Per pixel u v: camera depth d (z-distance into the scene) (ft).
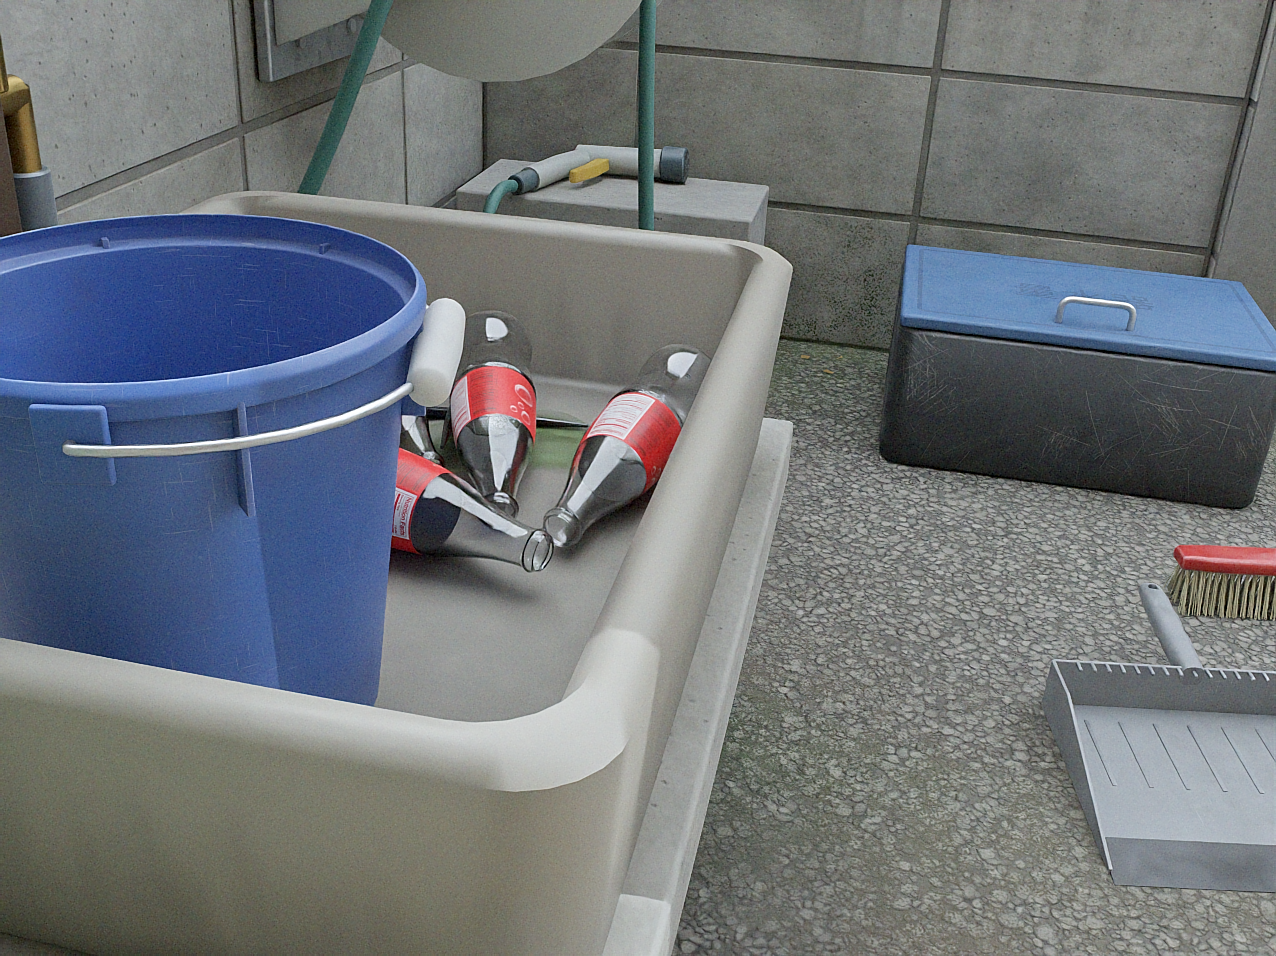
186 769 1.401
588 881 1.453
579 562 2.437
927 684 3.669
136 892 1.544
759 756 3.340
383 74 4.803
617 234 3.076
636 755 1.528
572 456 2.842
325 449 1.598
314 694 1.789
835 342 6.106
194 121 3.533
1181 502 4.800
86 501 1.484
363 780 1.346
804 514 4.564
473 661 2.131
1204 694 3.563
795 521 4.513
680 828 1.941
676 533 1.758
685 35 5.620
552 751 1.338
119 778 1.435
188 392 1.418
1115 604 4.114
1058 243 5.674
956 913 2.872
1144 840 3.081
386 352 1.605
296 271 2.013
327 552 1.684
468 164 5.889
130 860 1.513
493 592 2.327
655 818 1.958
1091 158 5.485
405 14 3.766
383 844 1.393
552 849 1.376
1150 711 3.580
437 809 1.344
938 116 5.545
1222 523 4.662
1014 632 3.937
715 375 2.286
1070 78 5.362
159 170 3.406
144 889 1.537
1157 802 3.226
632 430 2.588
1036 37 5.320
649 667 1.510
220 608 1.611
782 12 5.492
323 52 4.129
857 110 5.607
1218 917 2.892
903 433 4.908
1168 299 5.039
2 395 1.389
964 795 3.242
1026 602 4.099
